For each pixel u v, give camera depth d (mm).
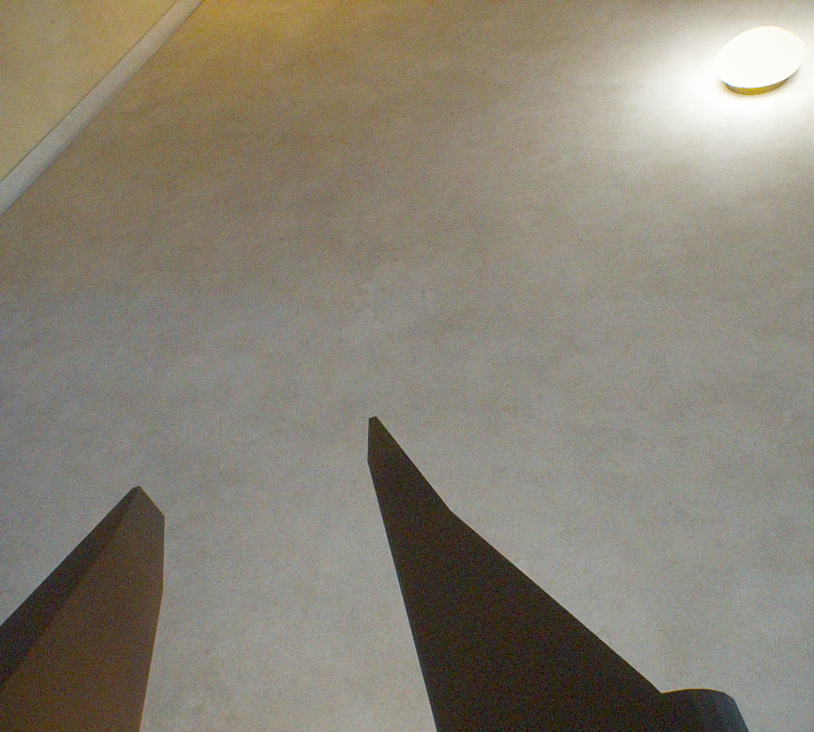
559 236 2409
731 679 1501
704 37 2887
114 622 134
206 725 1697
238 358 2418
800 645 1511
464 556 103
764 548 1641
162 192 3159
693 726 75
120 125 3615
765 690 1477
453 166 2784
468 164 2769
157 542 153
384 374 2221
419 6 3638
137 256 2911
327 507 1975
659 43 2940
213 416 2284
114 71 3875
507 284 2331
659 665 1545
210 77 3709
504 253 2423
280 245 2741
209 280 2711
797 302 2023
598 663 82
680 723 75
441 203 2665
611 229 2370
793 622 1539
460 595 97
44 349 2684
